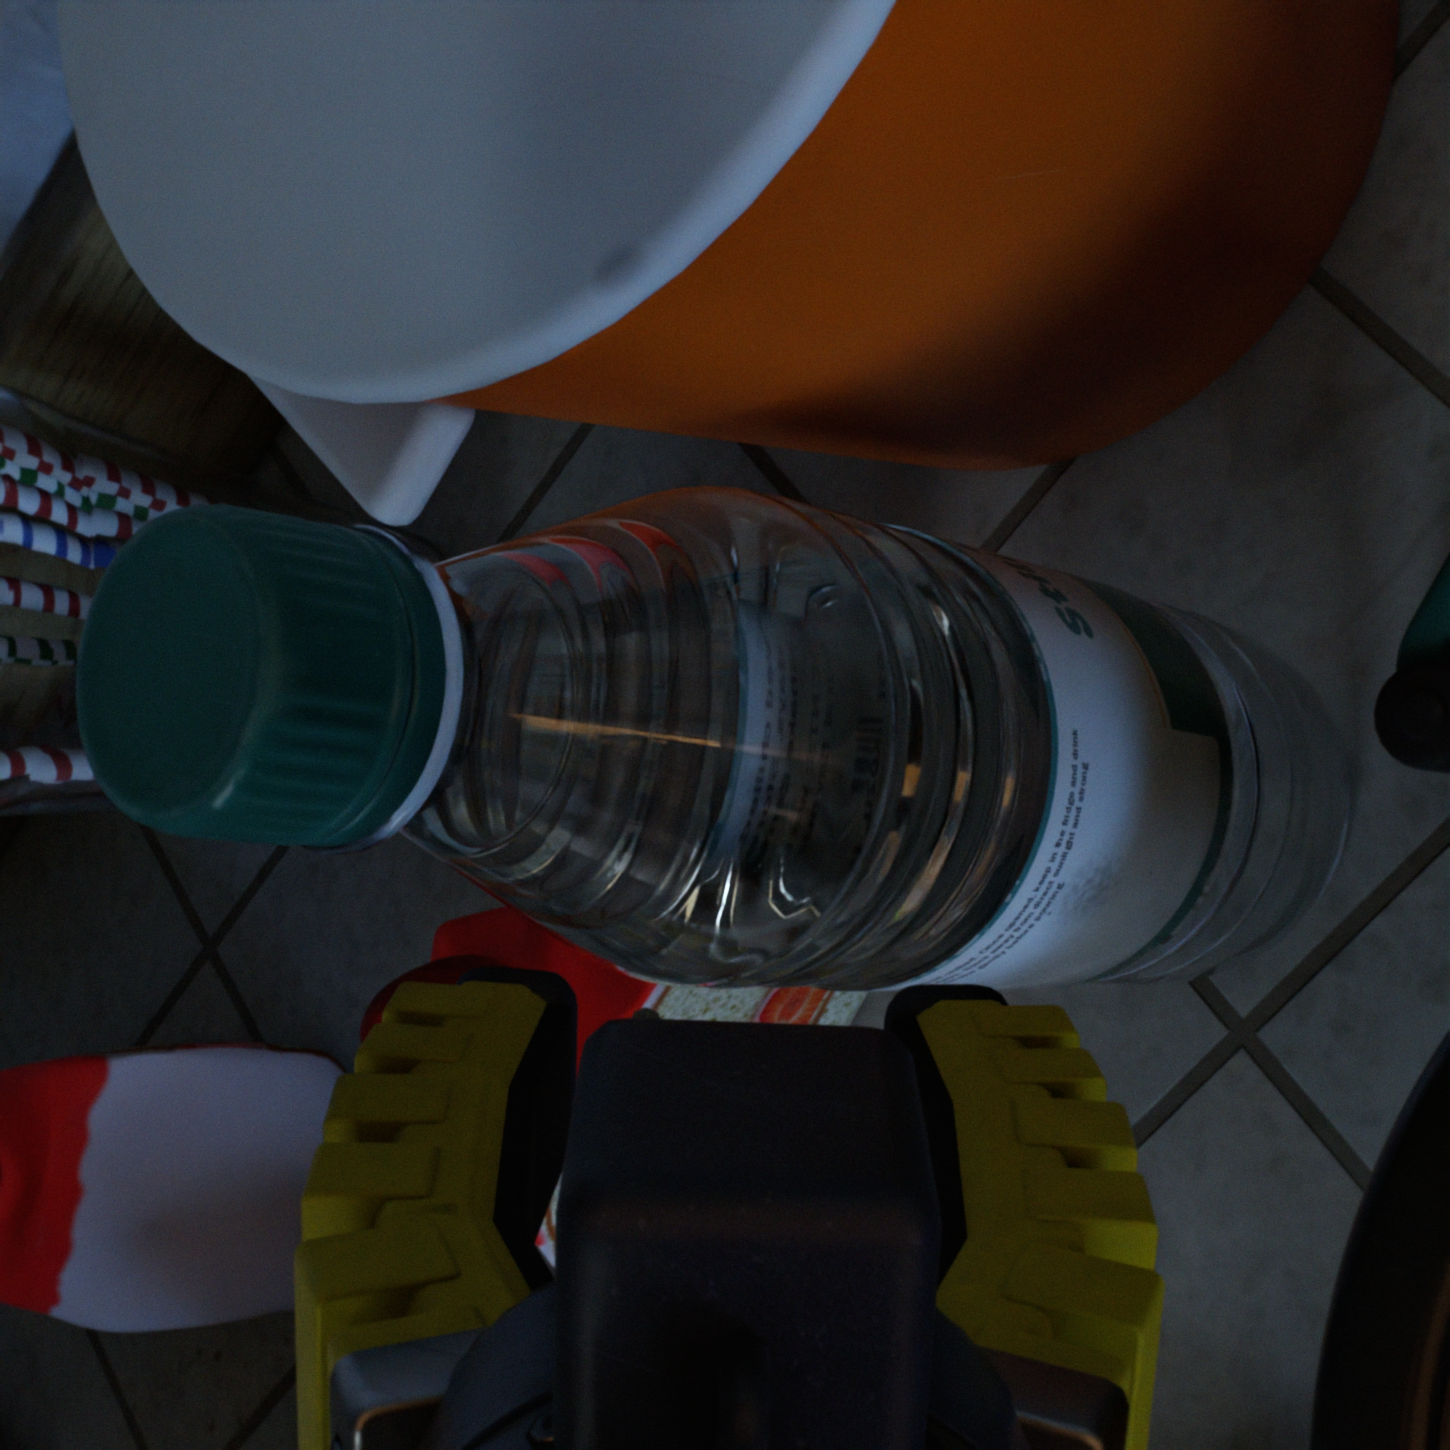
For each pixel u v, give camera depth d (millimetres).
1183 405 380
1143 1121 372
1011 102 269
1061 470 395
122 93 319
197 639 204
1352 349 361
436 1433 154
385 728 207
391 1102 205
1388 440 355
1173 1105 369
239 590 200
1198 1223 364
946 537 409
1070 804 277
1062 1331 176
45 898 587
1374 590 354
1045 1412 159
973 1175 199
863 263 277
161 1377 536
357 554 211
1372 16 344
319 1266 177
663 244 251
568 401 296
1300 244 352
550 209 259
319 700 200
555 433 479
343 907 509
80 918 576
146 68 314
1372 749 352
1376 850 350
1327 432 362
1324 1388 257
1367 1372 254
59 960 580
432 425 326
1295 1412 350
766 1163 127
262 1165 484
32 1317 572
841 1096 136
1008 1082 216
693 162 247
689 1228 124
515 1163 199
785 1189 125
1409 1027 344
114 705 211
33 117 464
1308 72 326
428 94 271
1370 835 351
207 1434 522
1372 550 355
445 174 270
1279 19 312
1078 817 280
